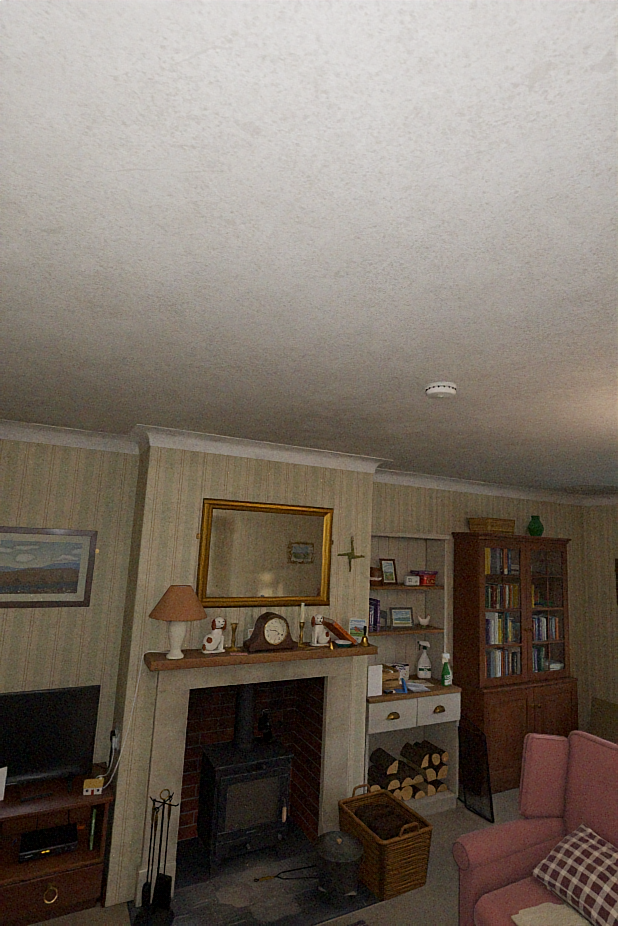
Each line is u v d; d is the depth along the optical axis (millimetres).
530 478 3905
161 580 2662
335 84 600
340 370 1620
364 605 3234
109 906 2390
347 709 3045
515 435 2432
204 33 547
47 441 2831
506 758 3714
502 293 1075
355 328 1291
